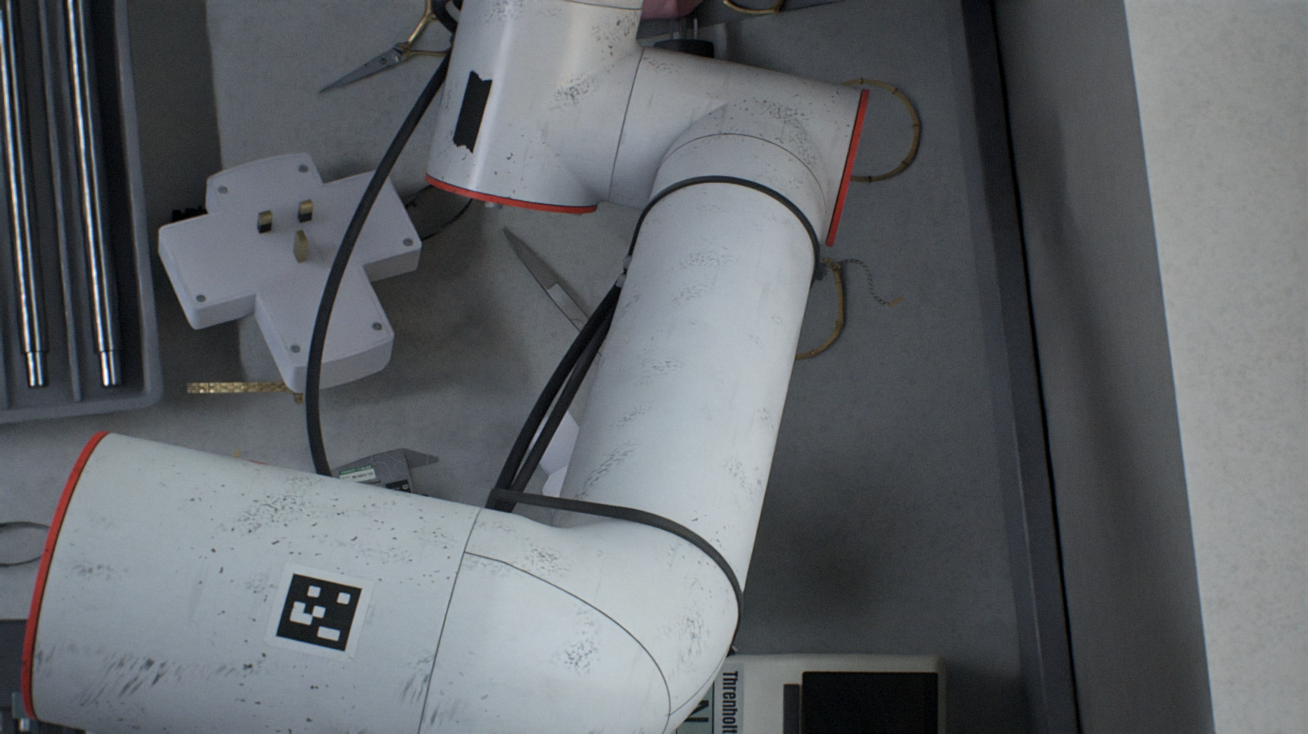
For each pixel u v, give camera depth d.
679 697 1.185
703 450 1.260
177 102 1.791
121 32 1.756
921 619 1.753
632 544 1.196
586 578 1.166
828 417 1.768
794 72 1.795
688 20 1.795
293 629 1.140
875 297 1.777
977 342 1.774
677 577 1.192
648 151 1.473
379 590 1.144
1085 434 1.557
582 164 1.481
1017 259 1.699
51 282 1.773
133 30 1.797
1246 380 1.297
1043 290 1.653
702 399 1.285
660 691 1.174
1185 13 1.318
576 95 1.472
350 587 1.144
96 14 1.794
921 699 1.673
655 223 1.408
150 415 1.767
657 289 1.353
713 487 1.247
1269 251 1.305
